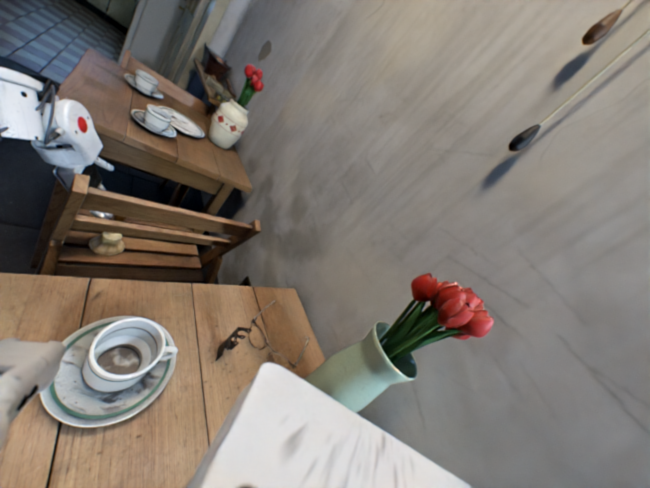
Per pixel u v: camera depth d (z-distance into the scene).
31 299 0.313
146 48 2.685
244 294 0.569
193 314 0.447
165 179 1.653
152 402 0.320
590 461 0.317
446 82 0.581
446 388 0.439
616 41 0.397
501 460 0.371
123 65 1.054
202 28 1.747
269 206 0.967
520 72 0.480
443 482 0.057
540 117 0.441
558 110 0.405
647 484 0.286
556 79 0.438
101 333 0.283
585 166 0.386
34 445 0.238
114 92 0.834
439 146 0.555
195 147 0.952
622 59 0.387
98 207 0.479
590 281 0.354
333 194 0.745
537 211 0.412
